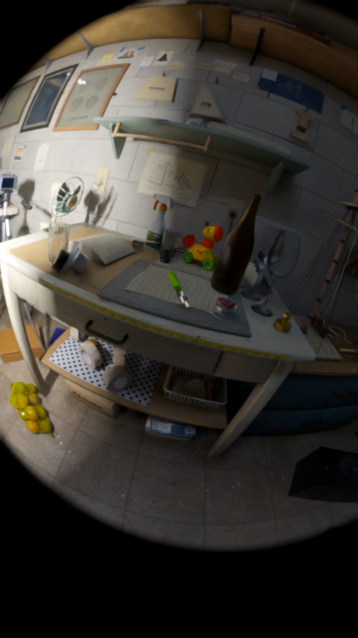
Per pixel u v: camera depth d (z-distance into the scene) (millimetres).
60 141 684
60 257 337
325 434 823
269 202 863
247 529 255
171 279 499
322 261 956
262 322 486
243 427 521
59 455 313
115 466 417
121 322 383
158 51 555
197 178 817
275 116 730
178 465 538
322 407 729
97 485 288
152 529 187
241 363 428
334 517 244
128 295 382
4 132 525
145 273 509
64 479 223
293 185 841
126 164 779
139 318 349
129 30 380
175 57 585
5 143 569
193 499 385
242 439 759
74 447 395
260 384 477
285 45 467
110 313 345
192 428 692
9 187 441
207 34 488
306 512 319
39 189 758
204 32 470
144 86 623
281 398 649
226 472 554
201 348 406
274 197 856
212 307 457
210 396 748
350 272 944
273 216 883
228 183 833
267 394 462
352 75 485
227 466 588
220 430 791
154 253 731
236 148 695
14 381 453
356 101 666
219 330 387
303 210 876
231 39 503
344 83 579
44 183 752
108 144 735
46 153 689
